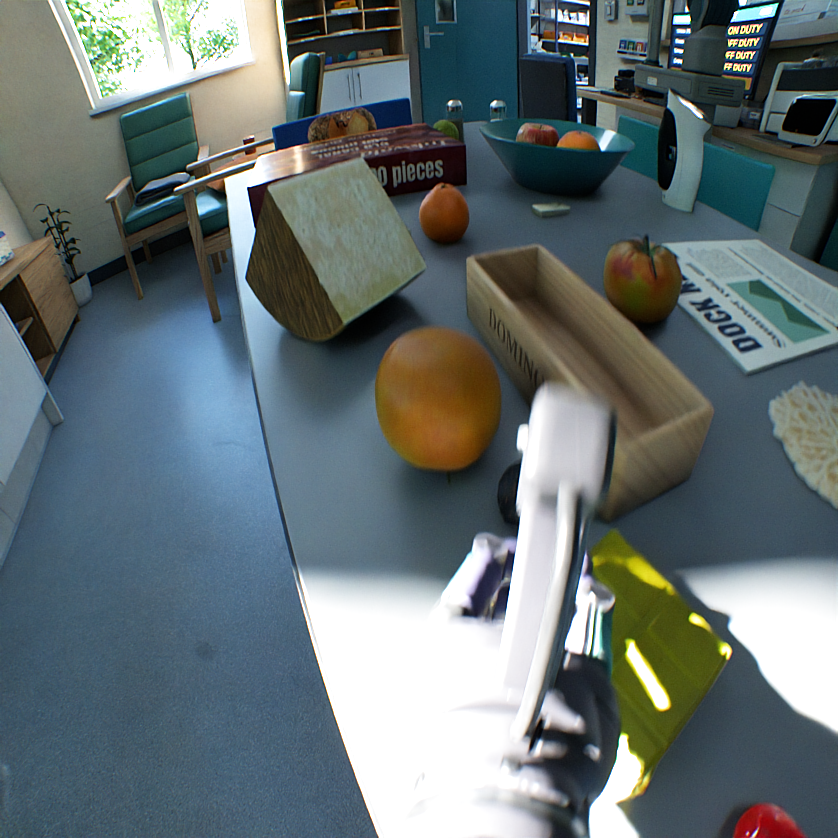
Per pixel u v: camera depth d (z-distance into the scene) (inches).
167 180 90.12
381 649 7.04
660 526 8.20
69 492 49.80
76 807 25.42
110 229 104.07
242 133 111.25
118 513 47.13
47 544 43.46
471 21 114.28
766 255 17.58
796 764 4.79
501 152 22.75
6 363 48.01
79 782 26.48
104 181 96.97
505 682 3.01
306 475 9.92
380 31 108.43
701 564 7.43
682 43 67.64
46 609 37.20
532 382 10.48
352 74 105.18
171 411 60.79
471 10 112.28
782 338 12.37
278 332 14.48
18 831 24.66
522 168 22.57
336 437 10.73
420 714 3.26
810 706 5.24
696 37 42.97
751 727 5.19
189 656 34.92
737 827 4.21
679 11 72.93
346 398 11.75
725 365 11.72
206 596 39.54
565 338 12.62
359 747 5.89
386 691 6.52
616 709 3.38
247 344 14.21
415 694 3.44
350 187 13.18
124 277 107.06
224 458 53.14
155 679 32.95
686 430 7.73
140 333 80.24
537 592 2.80
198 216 67.98
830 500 7.76
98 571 41.00
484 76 126.02
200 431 57.10
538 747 2.78
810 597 6.42
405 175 23.77
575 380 8.71
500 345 11.97
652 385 9.55
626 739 5.03
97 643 34.89
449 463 8.51
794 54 57.23
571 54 232.42
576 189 22.63
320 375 12.56
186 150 99.55
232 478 50.68
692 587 7.13
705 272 15.89
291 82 75.00
